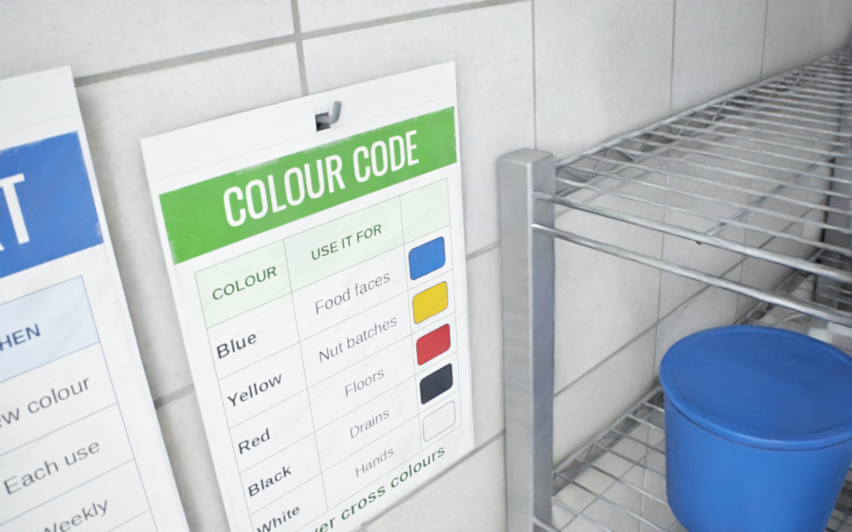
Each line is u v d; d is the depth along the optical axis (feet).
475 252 1.850
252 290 1.375
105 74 1.134
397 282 1.625
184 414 1.392
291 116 1.335
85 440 1.218
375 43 1.470
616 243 2.286
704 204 2.638
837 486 1.863
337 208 1.461
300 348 1.488
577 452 2.411
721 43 2.431
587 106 2.003
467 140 1.720
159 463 1.330
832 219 3.583
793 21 2.793
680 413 1.908
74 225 1.117
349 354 1.584
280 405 1.491
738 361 2.043
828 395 1.867
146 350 1.303
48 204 1.082
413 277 1.655
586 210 1.648
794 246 3.413
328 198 1.439
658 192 2.385
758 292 1.408
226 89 1.279
